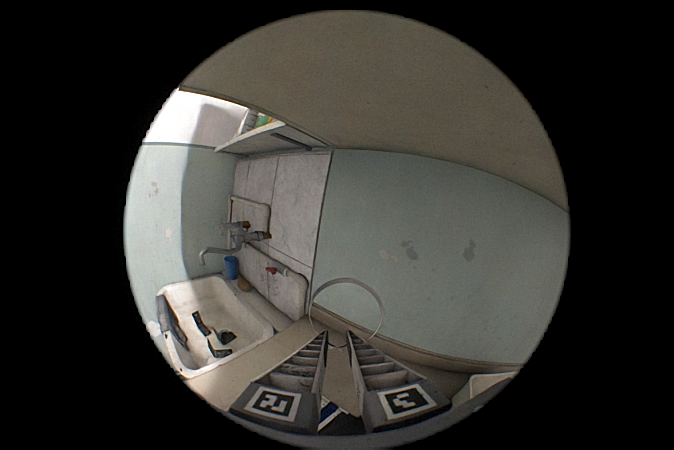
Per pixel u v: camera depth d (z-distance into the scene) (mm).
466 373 228
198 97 288
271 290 547
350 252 378
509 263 207
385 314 350
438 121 136
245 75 81
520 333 170
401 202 311
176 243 424
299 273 441
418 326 312
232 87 96
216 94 98
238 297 520
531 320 156
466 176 242
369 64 77
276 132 288
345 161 359
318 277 434
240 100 130
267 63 72
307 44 55
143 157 182
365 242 358
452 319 273
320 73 95
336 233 391
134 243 212
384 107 143
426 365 287
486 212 230
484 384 139
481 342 231
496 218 219
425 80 79
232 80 83
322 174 383
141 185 213
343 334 398
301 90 125
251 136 310
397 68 75
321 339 122
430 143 205
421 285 306
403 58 61
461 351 256
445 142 182
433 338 294
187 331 348
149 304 257
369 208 345
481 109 80
